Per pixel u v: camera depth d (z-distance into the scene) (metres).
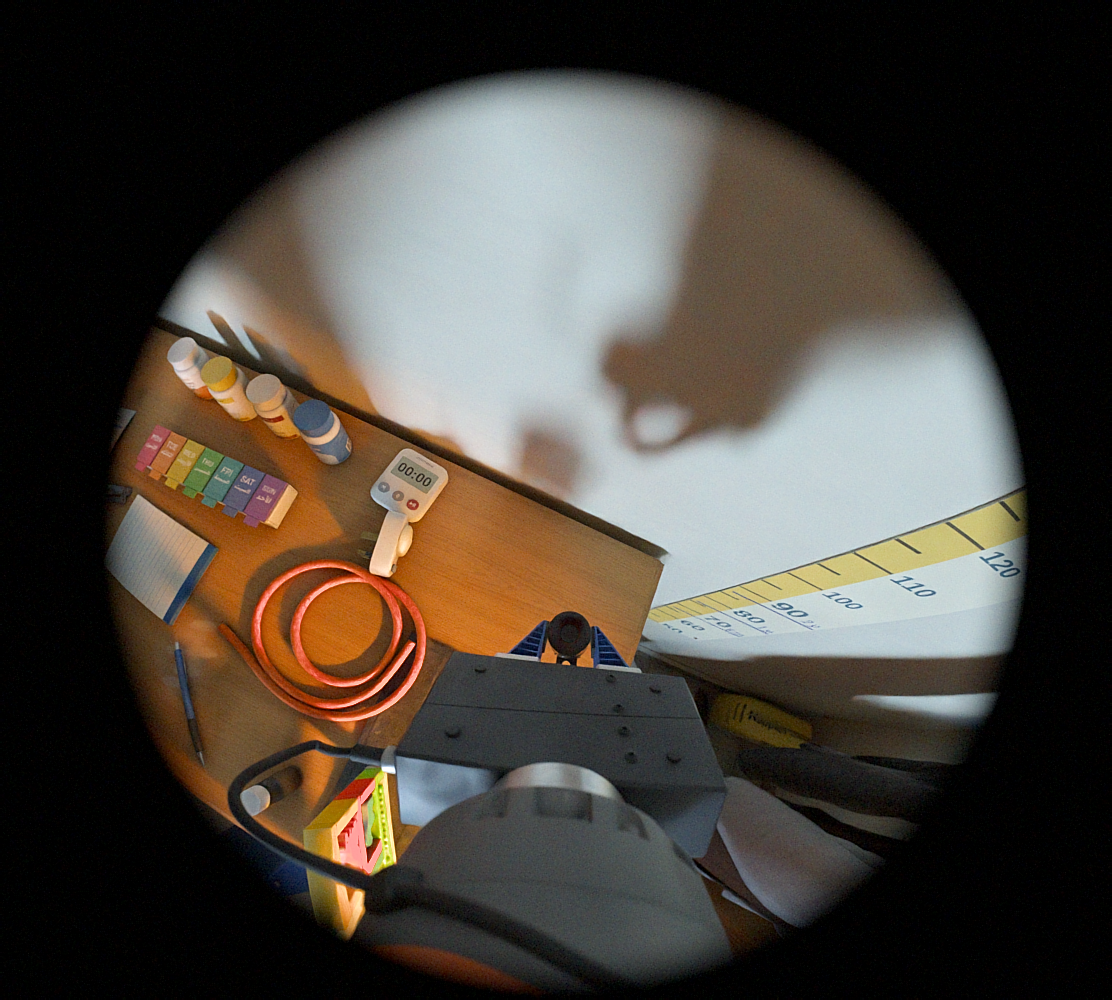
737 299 0.213
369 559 0.473
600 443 0.392
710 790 0.141
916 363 0.195
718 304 0.220
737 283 0.205
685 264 0.207
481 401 0.408
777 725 1.176
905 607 0.420
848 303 0.187
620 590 0.522
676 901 0.079
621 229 0.203
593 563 0.526
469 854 0.084
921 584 0.368
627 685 0.202
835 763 0.621
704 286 0.214
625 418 0.344
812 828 0.549
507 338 0.313
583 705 0.183
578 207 0.200
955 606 0.373
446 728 0.157
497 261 0.251
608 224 0.203
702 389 0.282
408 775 0.145
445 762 0.143
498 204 0.214
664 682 0.207
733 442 0.317
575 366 0.312
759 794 0.681
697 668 1.300
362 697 0.420
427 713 0.166
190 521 0.440
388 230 0.255
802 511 0.358
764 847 0.562
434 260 0.267
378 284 0.308
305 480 0.484
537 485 0.535
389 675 0.429
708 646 0.967
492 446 0.487
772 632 0.677
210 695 0.394
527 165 0.188
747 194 0.163
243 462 0.474
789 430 0.282
